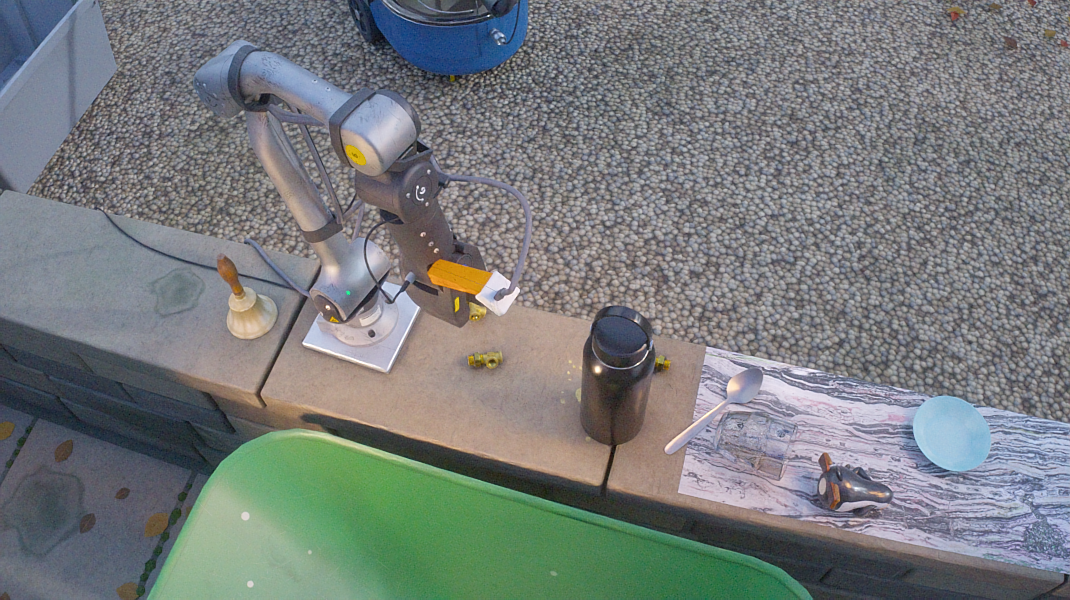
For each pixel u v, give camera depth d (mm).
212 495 1117
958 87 2222
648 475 1134
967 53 2306
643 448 1157
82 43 2160
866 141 2106
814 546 1115
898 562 1089
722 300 1840
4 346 1536
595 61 2299
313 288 1154
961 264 1877
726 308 1828
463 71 2152
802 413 1178
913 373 1720
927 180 2027
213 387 1254
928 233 1931
